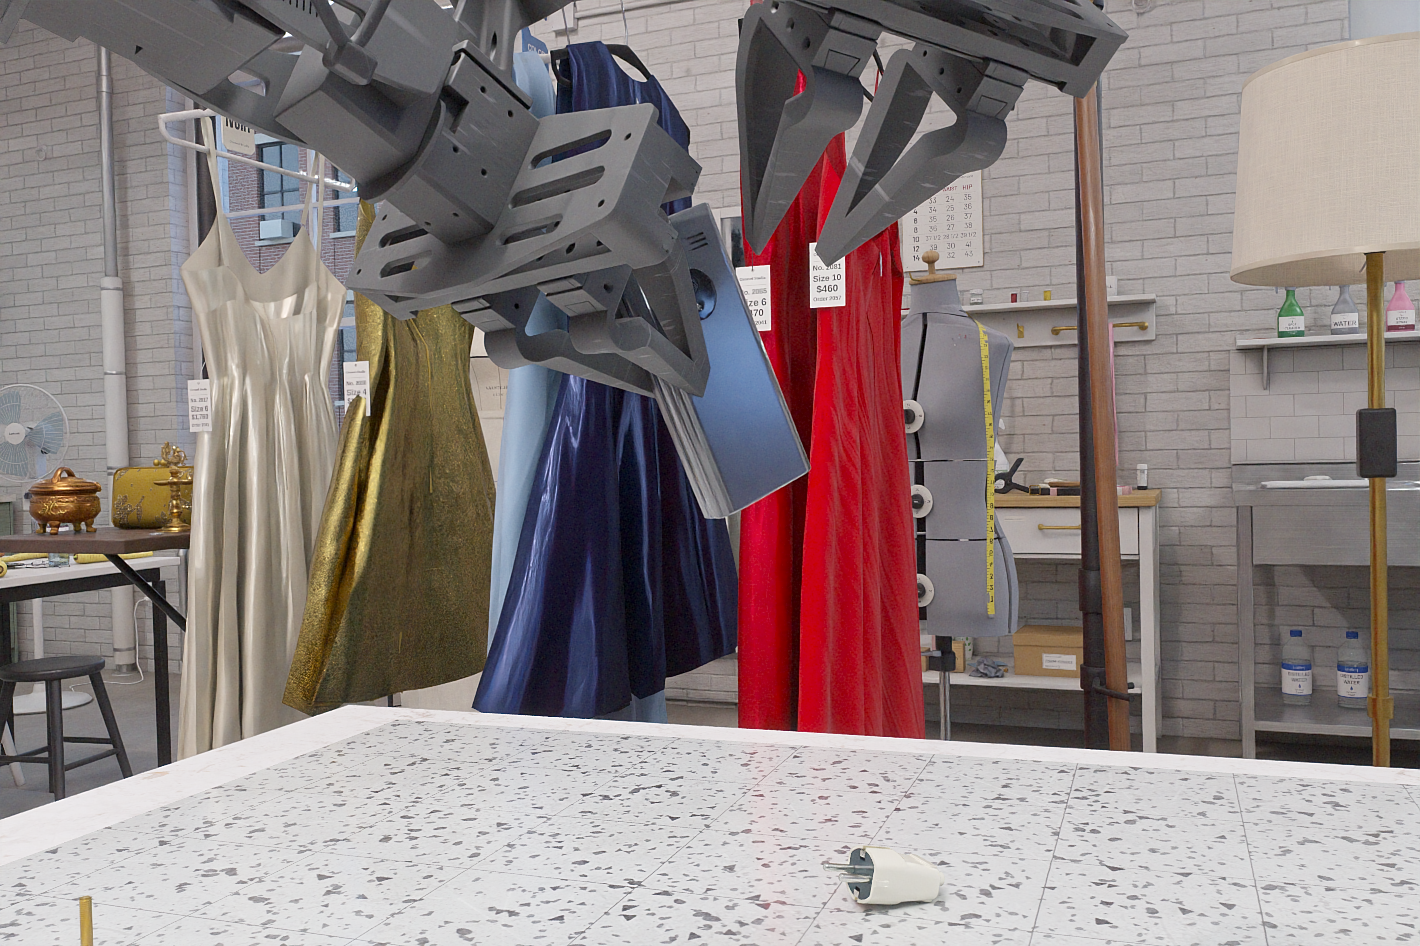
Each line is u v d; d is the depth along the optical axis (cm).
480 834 85.2
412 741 113.4
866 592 149.4
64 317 635.2
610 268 40.3
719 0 493.1
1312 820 83.9
